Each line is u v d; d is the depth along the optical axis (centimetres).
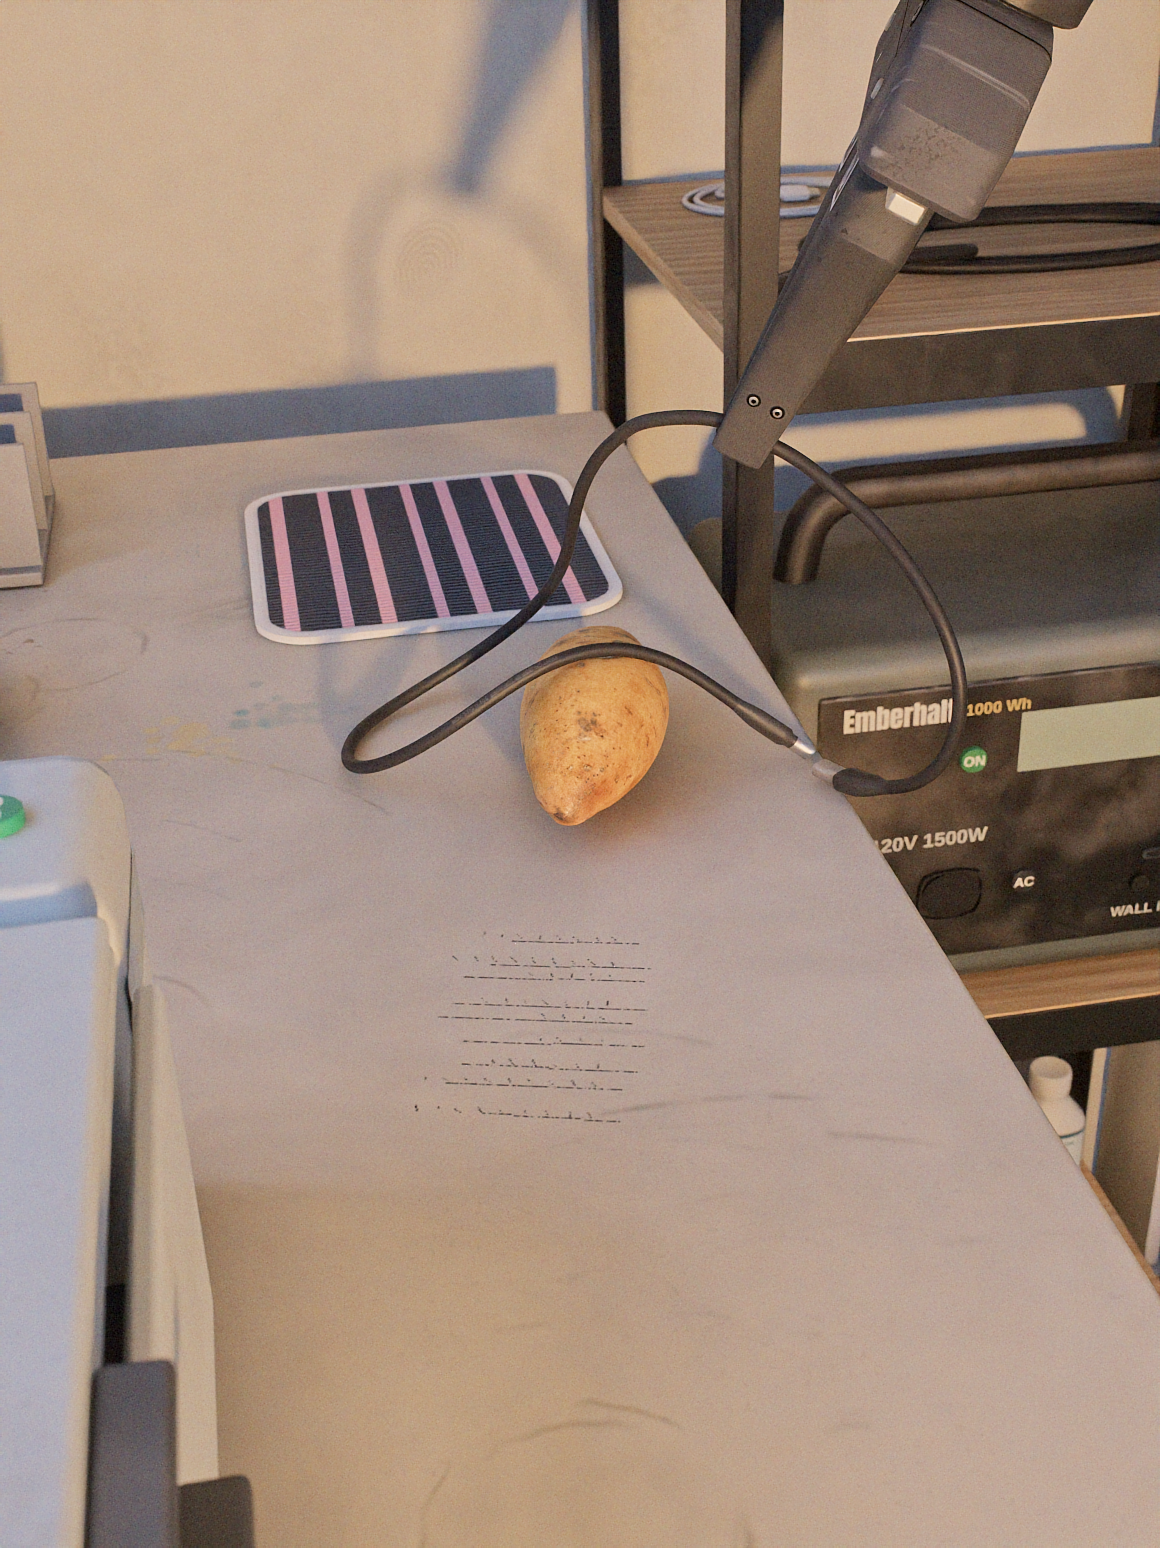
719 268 96.2
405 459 99.7
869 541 107.7
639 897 62.7
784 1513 41.3
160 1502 25.7
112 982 37.3
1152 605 99.2
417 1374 45.1
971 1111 52.8
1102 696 98.4
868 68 114.7
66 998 35.4
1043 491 103.4
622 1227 49.2
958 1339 45.5
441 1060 55.5
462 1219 49.7
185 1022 57.5
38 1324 28.2
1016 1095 53.3
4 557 86.4
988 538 107.6
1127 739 99.8
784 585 102.8
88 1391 27.5
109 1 105.5
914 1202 49.7
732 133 80.9
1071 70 117.0
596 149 110.2
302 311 115.4
